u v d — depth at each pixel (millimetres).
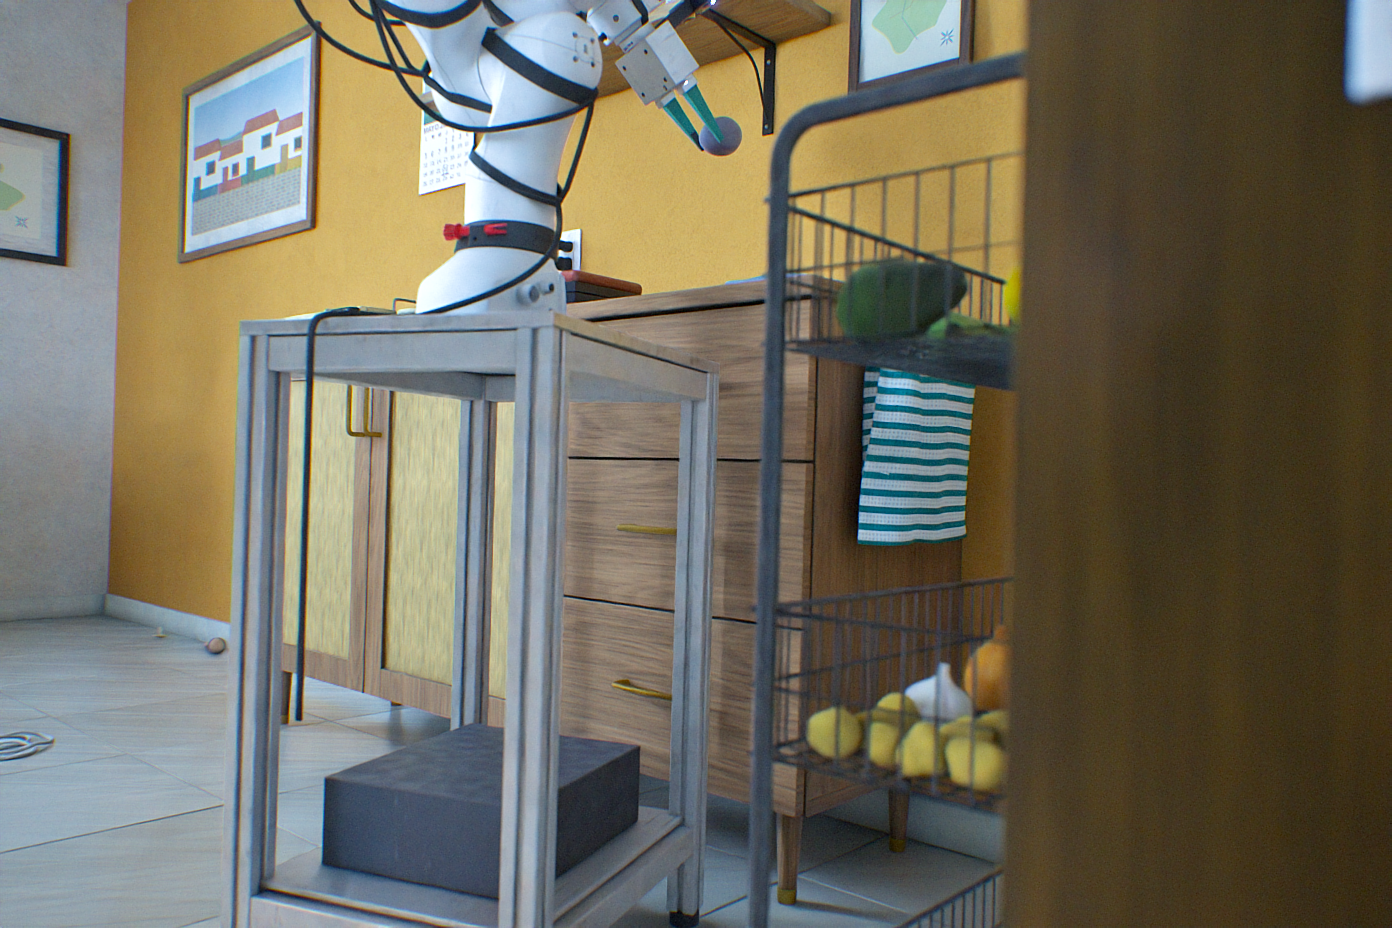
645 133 2295
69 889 1507
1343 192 285
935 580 1701
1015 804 347
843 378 1495
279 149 3347
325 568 2256
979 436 1766
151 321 3981
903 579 1627
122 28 4204
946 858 1735
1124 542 321
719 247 2149
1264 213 297
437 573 1992
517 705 1037
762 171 2081
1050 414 337
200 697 2757
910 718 832
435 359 1080
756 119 2094
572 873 1221
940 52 1819
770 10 1919
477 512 1561
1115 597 322
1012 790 348
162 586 3860
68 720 2477
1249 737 297
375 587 2115
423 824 1175
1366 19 278
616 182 2351
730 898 1543
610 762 1326
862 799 1884
